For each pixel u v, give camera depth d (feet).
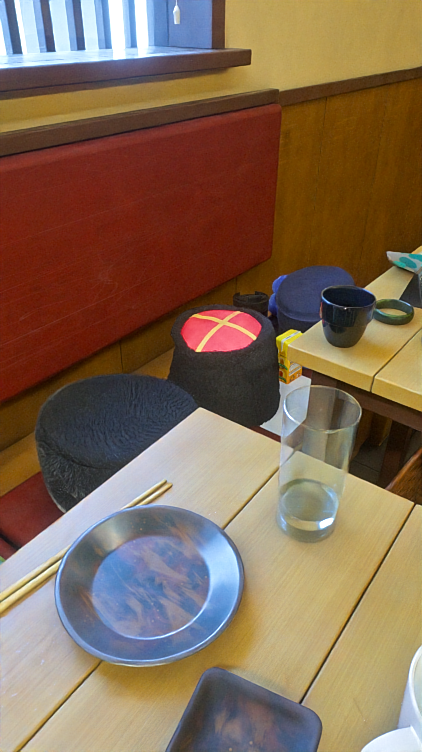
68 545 1.698
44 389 3.669
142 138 3.373
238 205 4.408
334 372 2.646
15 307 3.058
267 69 4.367
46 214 3.008
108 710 1.313
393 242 8.156
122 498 1.880
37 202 2.937
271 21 4.202
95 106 3.215
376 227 7.405
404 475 4.221
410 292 3.083
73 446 2.634
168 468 2.005
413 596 1.574
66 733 1.271
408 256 3.360
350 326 2.589
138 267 3.735
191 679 1.375
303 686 1.363
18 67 2.576
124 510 1.738
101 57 3.076
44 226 3.024
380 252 7.864
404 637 1.471
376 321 2.963
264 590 1.587
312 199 5.707
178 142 3.622
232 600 1.488
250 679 1.376
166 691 1.350
